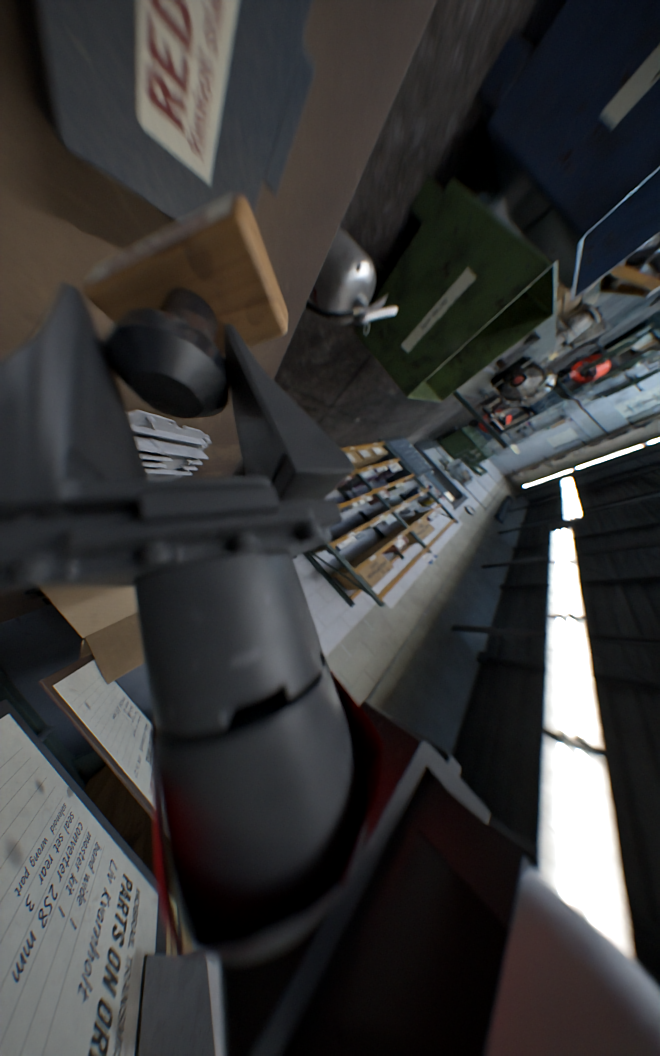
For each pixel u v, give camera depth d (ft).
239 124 0.326
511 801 5.457
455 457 20.193
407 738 0.276
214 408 0.273
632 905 3.764
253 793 0.165
